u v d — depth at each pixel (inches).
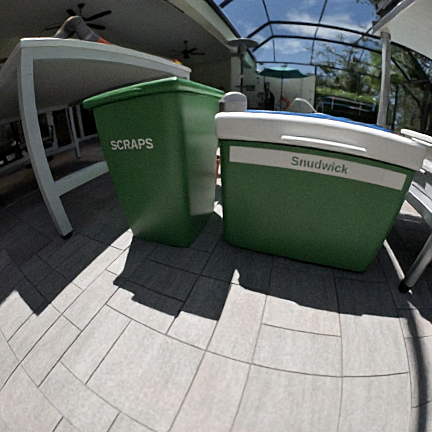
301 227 18.35
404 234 24.18
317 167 14.76
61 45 14.52
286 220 18.63
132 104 14.61
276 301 16.64
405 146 10.57
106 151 18.40
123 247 23.53
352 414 6.64
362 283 17.30
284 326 14.31
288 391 9.50
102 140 17.74
